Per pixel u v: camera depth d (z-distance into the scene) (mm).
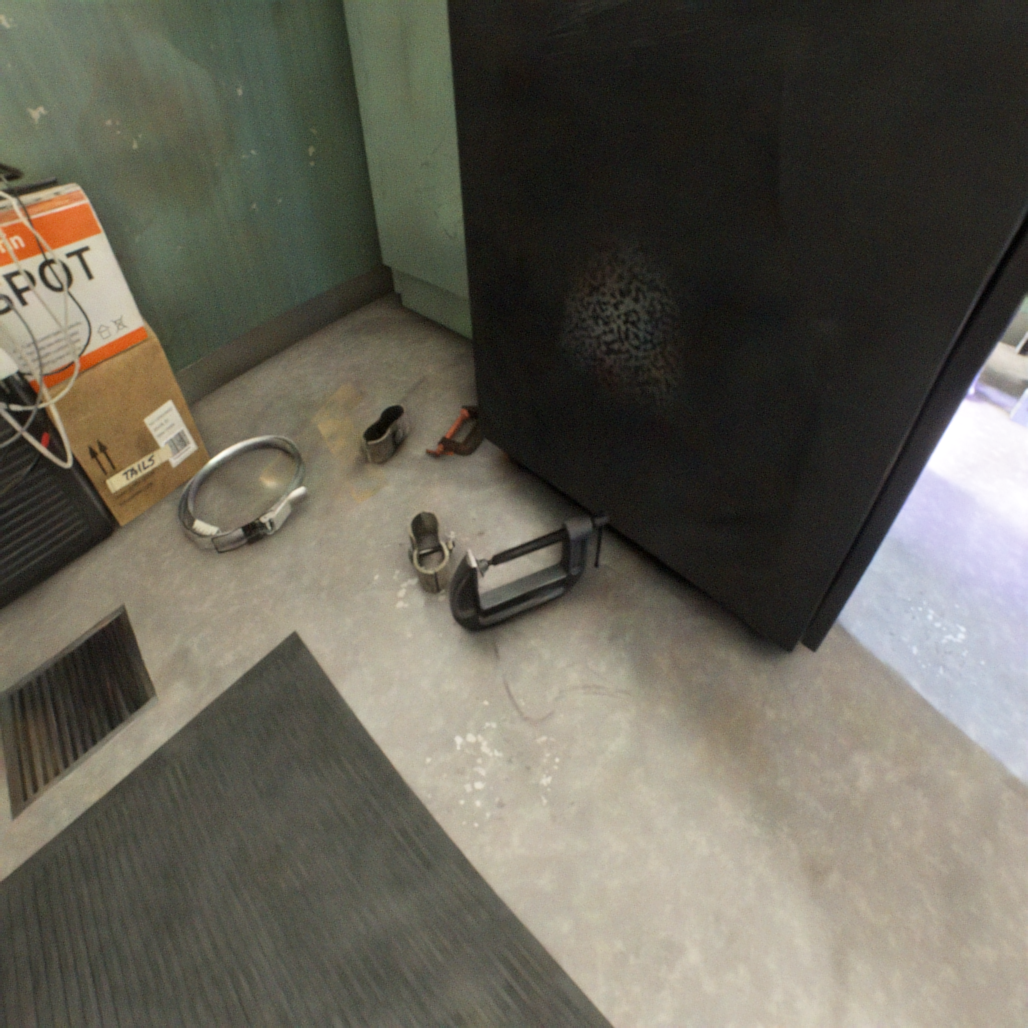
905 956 384
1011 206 247
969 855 428
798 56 286
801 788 489
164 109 757
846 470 402
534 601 655
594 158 439
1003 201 248
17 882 447
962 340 294
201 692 594
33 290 547
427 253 1030
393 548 737
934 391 322
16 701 585
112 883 446
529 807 503
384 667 615
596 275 508
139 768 526
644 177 414
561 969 403
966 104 241
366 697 589
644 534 646
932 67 244
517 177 515
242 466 878
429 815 498
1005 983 367
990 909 400
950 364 306
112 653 632
